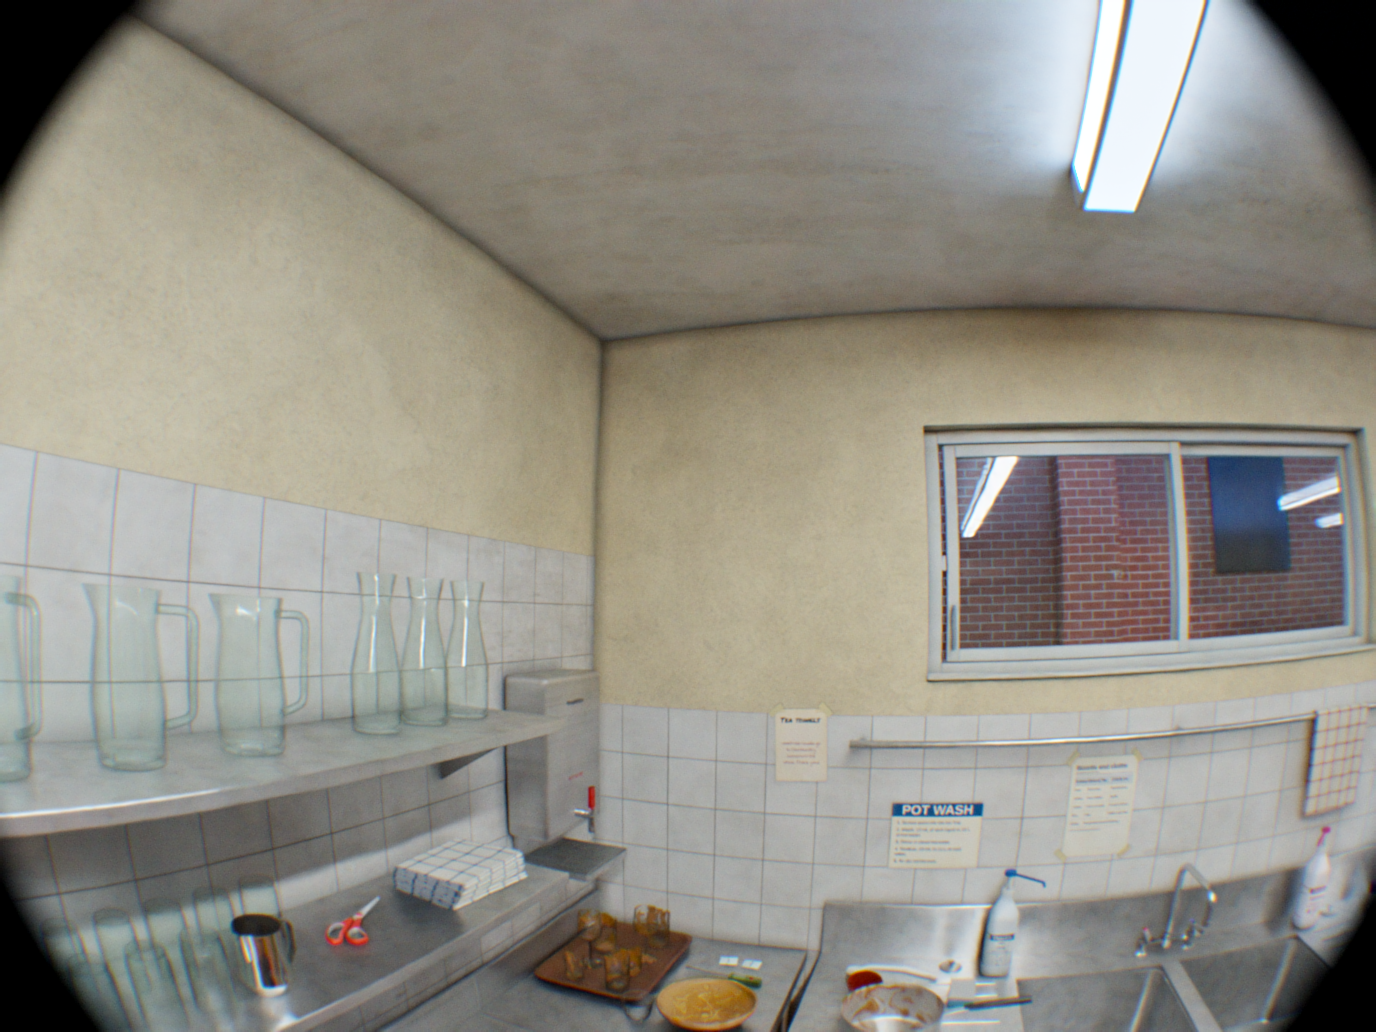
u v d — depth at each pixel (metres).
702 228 1.517
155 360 0.770
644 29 0.864
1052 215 1.300
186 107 0.720
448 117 1.051
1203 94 0.761
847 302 1.896
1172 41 0.603
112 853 0.629
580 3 0.796
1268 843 1.364
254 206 0.916
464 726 1.186
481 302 1.600
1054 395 1.763
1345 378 1.397
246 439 0.960
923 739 1.795
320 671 1.108
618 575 2.142
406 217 1.310
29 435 0.564
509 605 1.717
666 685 2.055
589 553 2.141
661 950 1.827
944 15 0.773
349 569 1.197
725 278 1.779
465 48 0.870
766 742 1.939
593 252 1.631
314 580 1.109
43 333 0.567
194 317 0.833
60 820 0.388
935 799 1.762
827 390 1.987
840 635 1.905
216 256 0.857
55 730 0.581
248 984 0.630
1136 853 1.532
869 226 1.466
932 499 1.915
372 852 1.173
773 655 1.961
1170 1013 1.128
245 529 0.960
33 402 0.566
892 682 1.842
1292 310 1.426
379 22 0.767
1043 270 1.566
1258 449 1.603
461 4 0.765
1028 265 1.553
